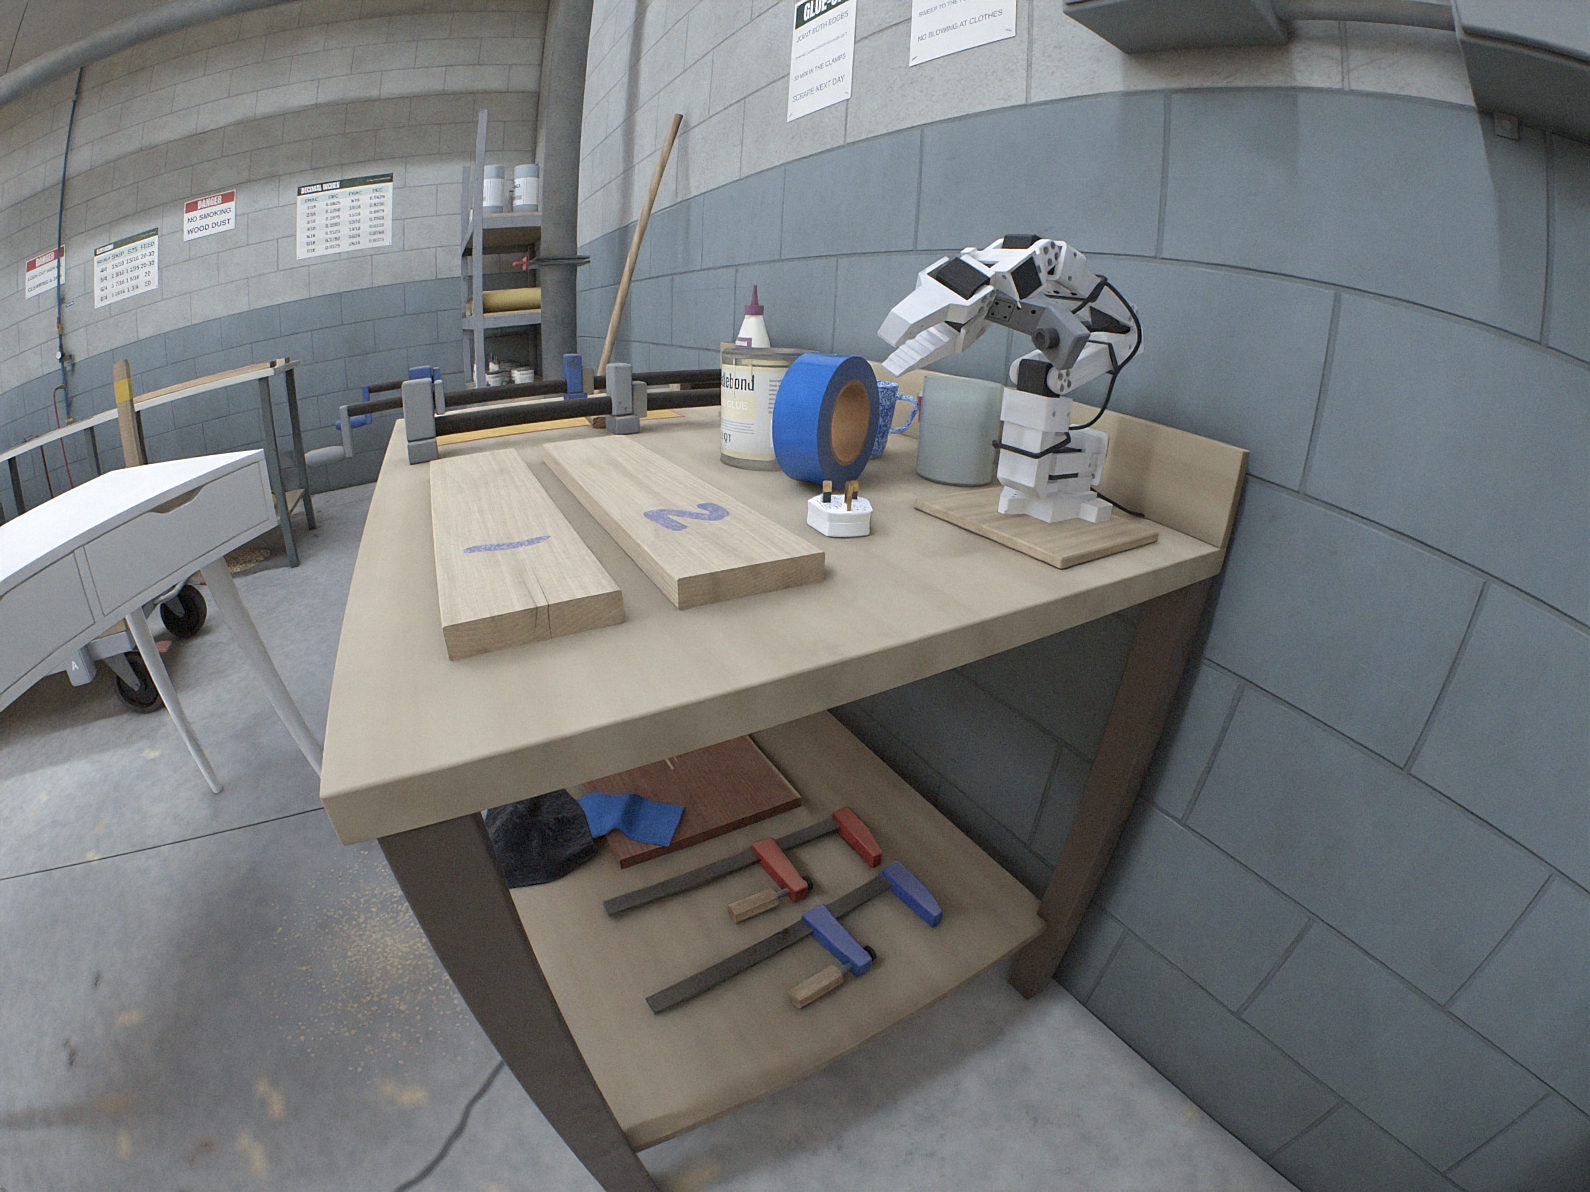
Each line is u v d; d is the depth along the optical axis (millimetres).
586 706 288
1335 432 463
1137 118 519
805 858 931
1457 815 400
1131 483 641
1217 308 529
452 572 366
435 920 269
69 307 1693
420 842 251
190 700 1336
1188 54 436
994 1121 706
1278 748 572
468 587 347
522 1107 669
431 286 3157
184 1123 434
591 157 2120
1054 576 466
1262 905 601
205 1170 390
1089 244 630
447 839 258
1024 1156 654
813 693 340
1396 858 458
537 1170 590
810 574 424
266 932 802
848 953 751
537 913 788
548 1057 355
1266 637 569
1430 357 364
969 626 389
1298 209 421
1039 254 407
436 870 260
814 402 562
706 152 1323
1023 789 920
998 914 843
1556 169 189
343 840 223
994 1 590
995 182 708
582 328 2533
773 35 992
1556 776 309
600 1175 467
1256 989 608
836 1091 752
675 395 894
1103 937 823
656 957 752
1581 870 276
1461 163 267
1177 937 711
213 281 2314
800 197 1061
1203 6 339
